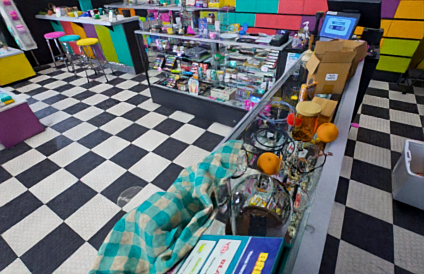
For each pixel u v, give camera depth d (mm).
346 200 1660
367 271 1270
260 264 277
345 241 1413
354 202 1643
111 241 468
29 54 4426
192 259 385
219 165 547
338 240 1420
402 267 1279
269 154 635
